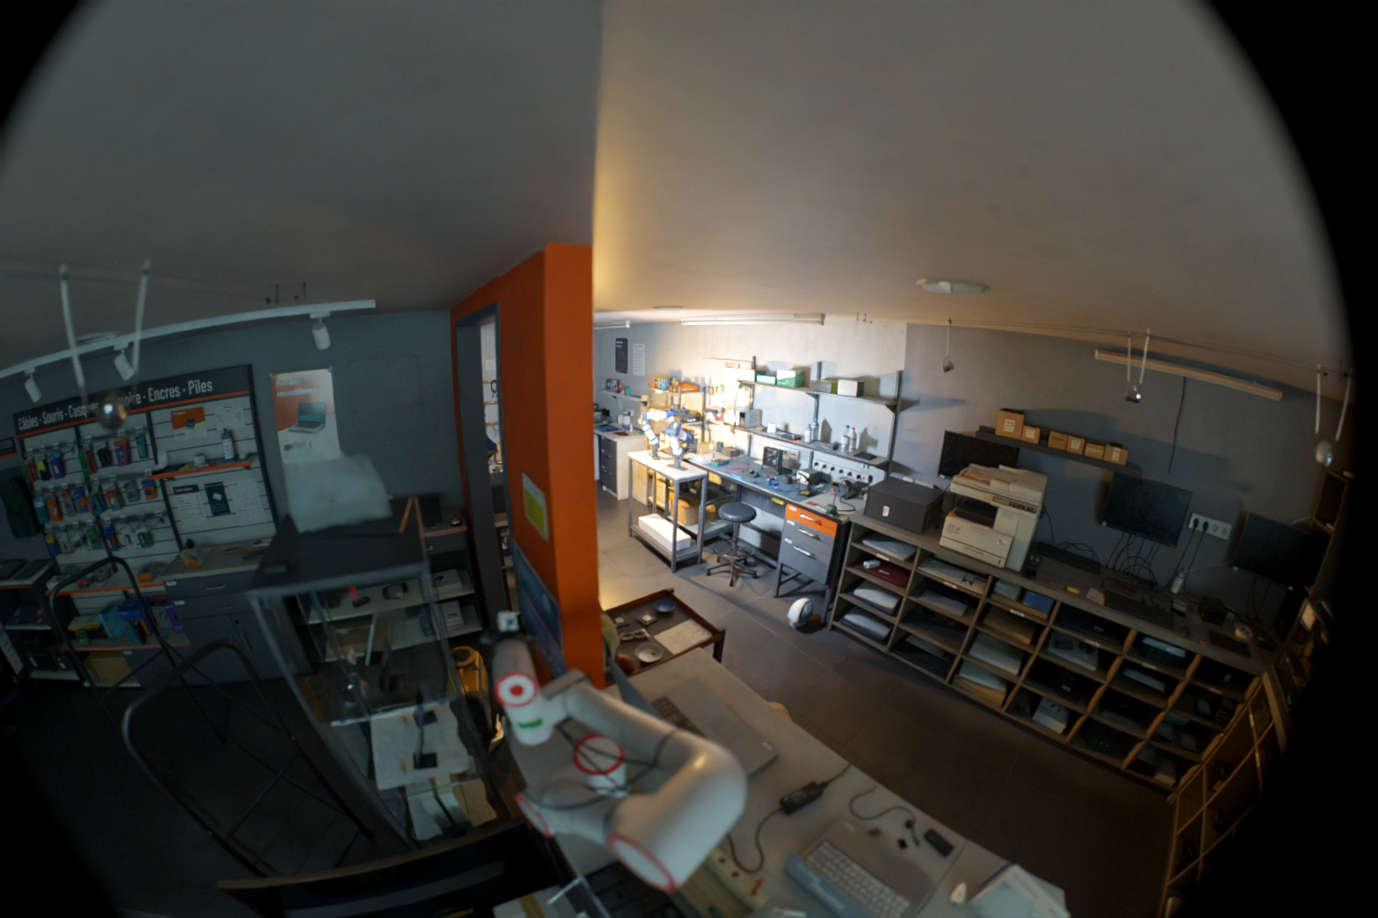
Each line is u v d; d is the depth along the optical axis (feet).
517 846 2.838
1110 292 1.781
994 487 5.444
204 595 4.675
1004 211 1.257
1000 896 0.949
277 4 0.292
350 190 1.313
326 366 6.607
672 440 11.296
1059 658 4.238
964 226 1.596
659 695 3.811
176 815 1.920
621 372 19.287
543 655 4.378
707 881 1.868
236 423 5.629
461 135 1.071
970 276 2.639
